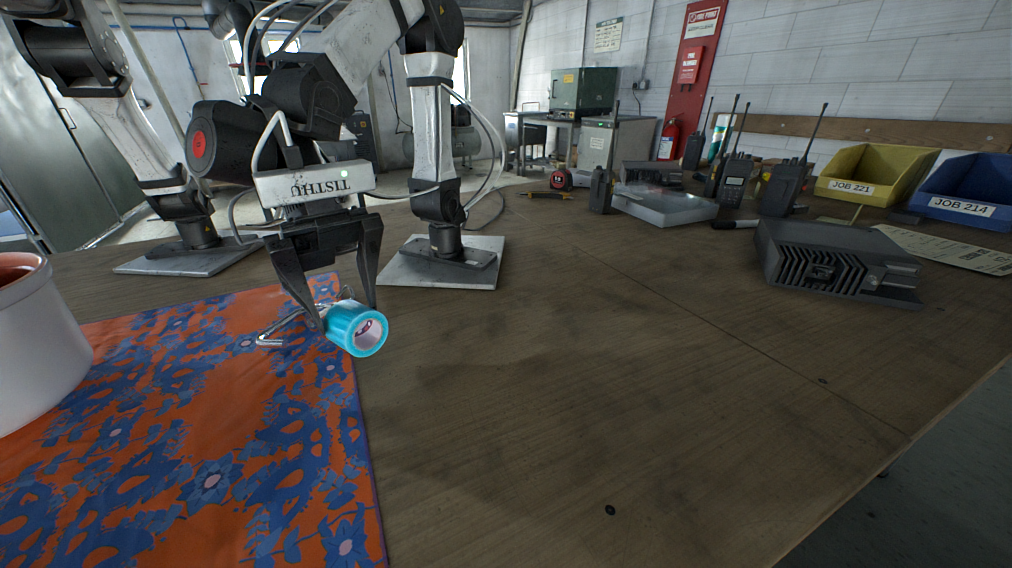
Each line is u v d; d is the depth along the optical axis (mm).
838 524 998
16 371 338
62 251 2290
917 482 1093
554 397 376
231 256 714
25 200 2107
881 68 2104
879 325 466
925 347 426
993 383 1430
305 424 354
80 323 533
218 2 3394
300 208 343
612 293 560
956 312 486
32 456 332
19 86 2263
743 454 312
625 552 249
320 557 252
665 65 3350
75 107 2821
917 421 336
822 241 588
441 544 258
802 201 944
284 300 571
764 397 367
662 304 527
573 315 509
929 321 470
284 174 263
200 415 369
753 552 247
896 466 1140
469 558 249
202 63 4276
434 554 252
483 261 632
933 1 1882
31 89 2353
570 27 4385
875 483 1095
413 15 445
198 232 717
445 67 517
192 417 367
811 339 446
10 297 328
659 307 520
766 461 306
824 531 984
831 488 284
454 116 5369
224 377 418
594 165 3697
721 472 298
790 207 816
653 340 454
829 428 332
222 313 543
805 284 543
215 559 253
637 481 294
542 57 5023
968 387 370
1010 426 1255
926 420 336
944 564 909
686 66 3112
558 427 343
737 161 859
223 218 3738
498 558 249
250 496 292
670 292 557
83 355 404
